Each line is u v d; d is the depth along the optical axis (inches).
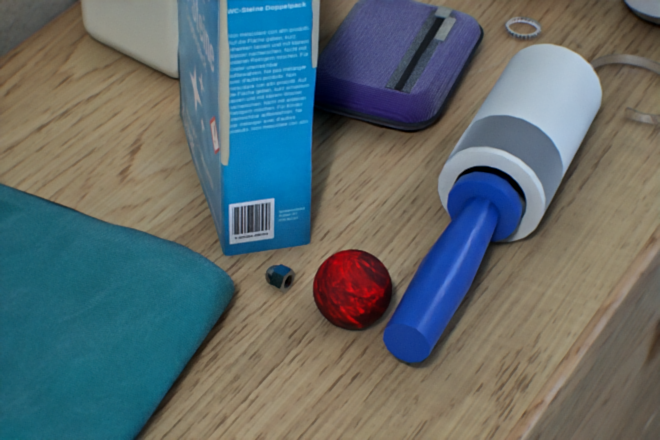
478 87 35.36
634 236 31.74
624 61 36.17
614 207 32.40
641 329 35.18
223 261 30.76
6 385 27.47
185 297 28.63
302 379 28.48
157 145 33.40
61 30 36.47
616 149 33.85
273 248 31.04
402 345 27.86
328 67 34.32
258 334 29.29
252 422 27.67
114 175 32.61
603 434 35.74
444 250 28.93
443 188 31.20
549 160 30.81
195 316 28.41
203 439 27.33
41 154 33.04
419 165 33.20
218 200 30.57
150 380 27.41
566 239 31.60
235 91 28.47
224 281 29.21
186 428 27.51
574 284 30.62
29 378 27.58
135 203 31.97
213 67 28.88
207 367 28.62
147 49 34.79
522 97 31.61
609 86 35.57
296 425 27.65
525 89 31.82
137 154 33.15
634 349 35.31
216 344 29.06
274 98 28.80
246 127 29.06
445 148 33.67
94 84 34.94
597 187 32.86
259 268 30.64
